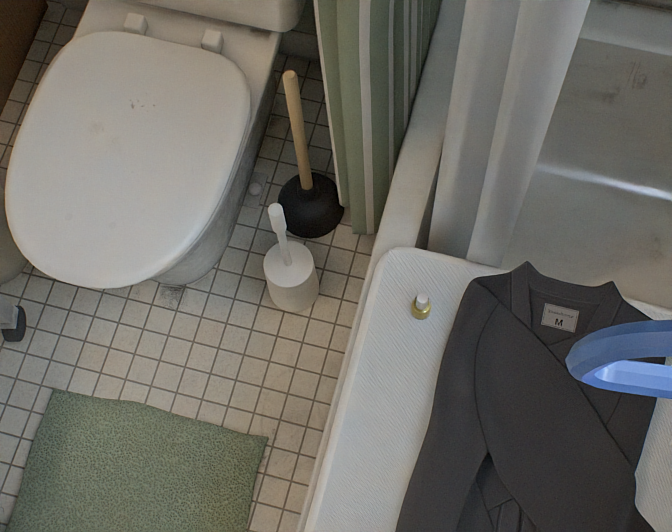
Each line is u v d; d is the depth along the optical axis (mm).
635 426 1345
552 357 1401
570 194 1880
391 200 1541
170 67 1600
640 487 1353
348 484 1366
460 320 1409
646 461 1366
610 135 1824
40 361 1879
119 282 1477
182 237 1496
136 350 1881
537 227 1864
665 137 1792
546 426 1358
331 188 1920
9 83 2079
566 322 1437
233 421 1826
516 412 1367
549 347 1415
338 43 1243
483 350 1406
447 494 1304
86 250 1490
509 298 1447
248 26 1681
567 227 1861
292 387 1846
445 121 1590
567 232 1858
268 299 1911
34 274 1943
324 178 1928
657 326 272
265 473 1790
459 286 1466
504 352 1405
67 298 1923
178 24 1687
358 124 1432
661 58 1637
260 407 1834
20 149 1558
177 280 1896
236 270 1934
